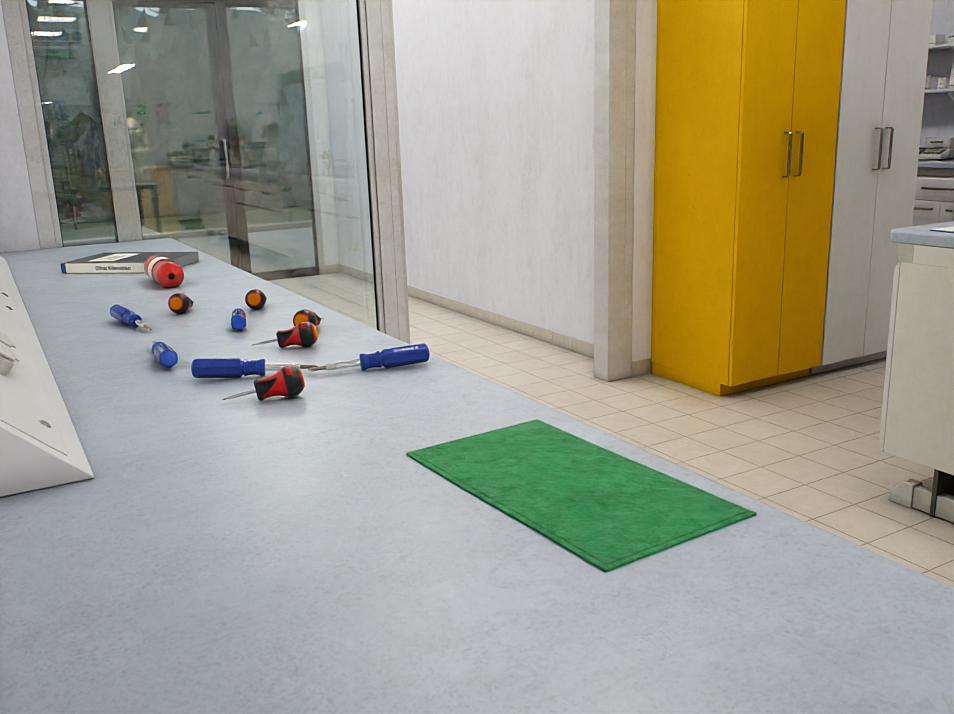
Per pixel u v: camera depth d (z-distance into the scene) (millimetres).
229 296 2000
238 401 1213
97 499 899
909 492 2852
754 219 3866
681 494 859
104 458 1014
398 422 1104
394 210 3610
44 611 689
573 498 858
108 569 753
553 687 575
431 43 5853
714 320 4034
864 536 2683
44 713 566
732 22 3675
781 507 2900
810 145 3944
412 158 6363
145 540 804
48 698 581
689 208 4063
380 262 3636
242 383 1300
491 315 5712
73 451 994
